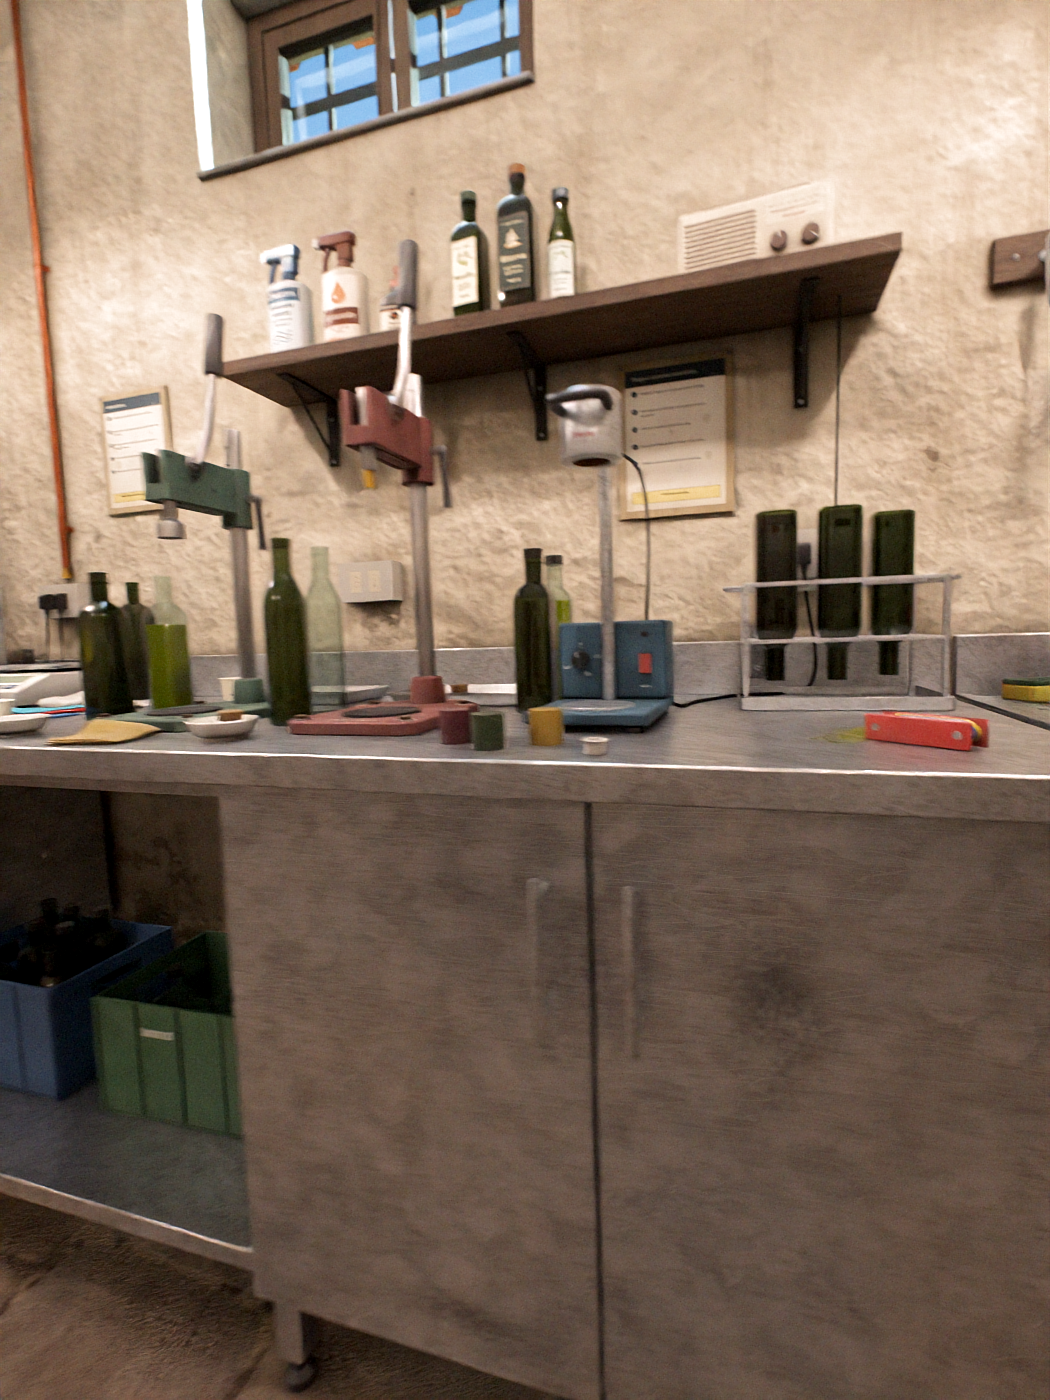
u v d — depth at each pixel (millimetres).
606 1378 722
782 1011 629
